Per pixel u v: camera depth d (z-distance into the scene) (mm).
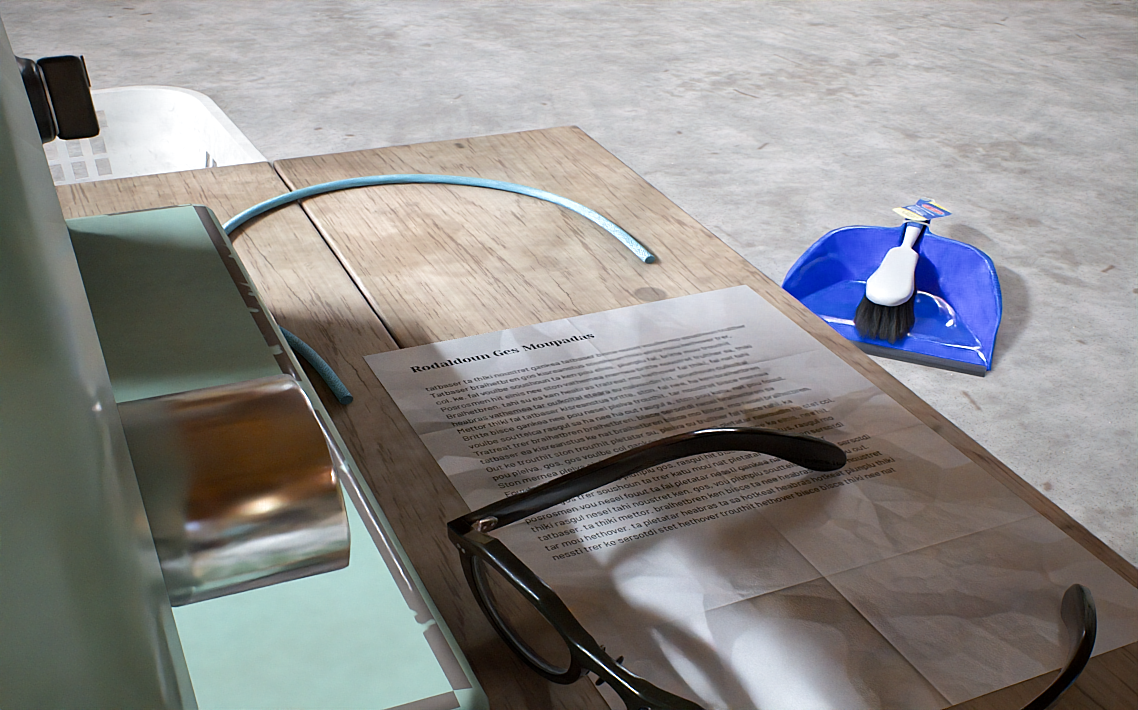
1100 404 1662
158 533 113
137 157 1909
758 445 407
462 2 3084
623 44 2856
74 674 86
